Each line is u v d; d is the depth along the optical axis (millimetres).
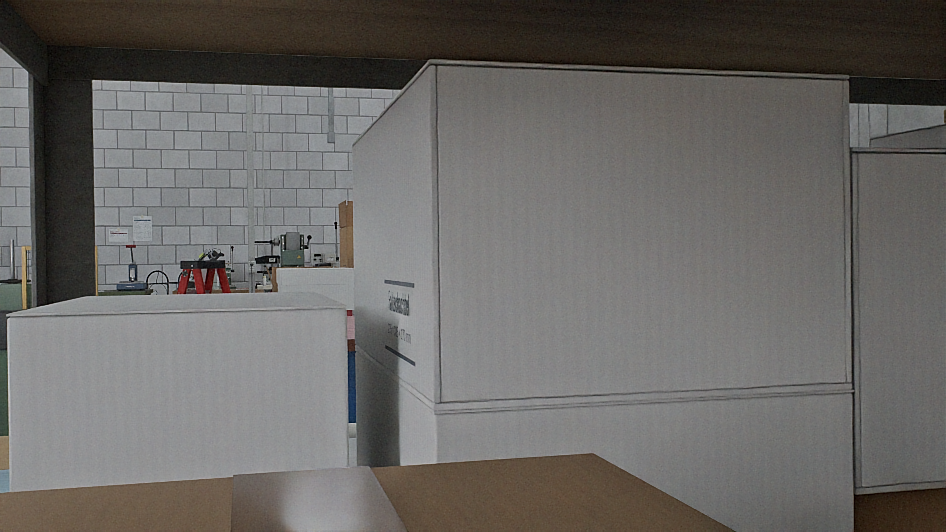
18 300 5822
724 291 493
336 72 791
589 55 799
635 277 481
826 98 507
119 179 11087
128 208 11112
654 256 484
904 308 523
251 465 510
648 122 482
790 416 502
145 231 11157
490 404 463
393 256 572
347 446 524
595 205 476
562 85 471
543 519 269
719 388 493
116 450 493
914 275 525
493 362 463
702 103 490
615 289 478
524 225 467
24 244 10843
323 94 11651
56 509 288
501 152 464
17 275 10833
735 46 773
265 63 777
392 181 571
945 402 530
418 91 483
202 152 11310
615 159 478
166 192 11213
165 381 499
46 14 647
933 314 528
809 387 505
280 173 11530
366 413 712
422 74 472
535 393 468
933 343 528
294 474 329
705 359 491
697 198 489
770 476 499
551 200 470
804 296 504
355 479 320
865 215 517
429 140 456
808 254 505
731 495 494
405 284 528
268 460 512
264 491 305
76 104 747
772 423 499
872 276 518
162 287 11206
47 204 742
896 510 551
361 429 744
